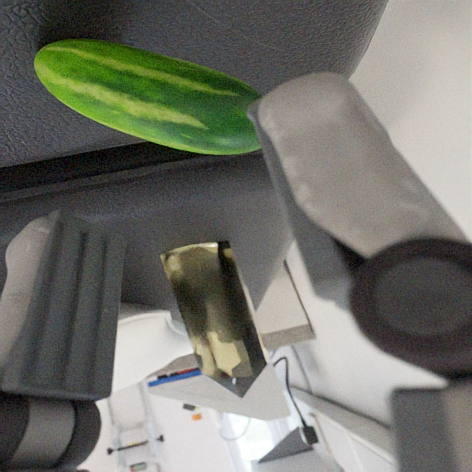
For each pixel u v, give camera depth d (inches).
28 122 4.92
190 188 7.03
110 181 6.82
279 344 34.73
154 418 92.33
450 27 9.99
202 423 92.00
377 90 13.97
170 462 88.92
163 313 8.81
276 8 4.09
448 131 11.25
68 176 6.85
